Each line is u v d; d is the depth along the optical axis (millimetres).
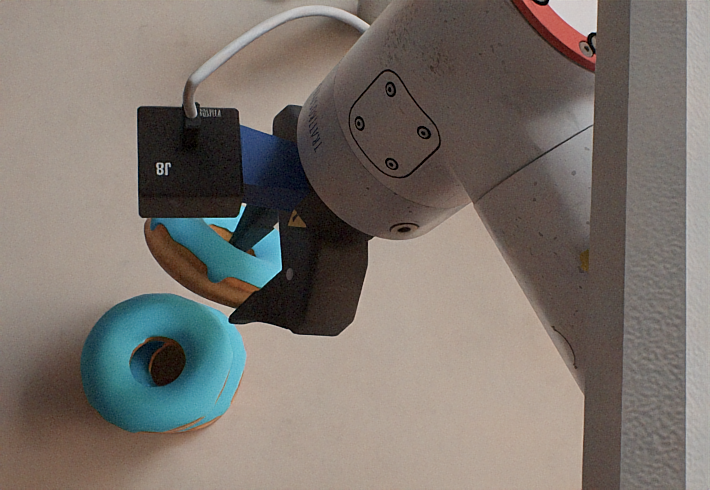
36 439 653
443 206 360
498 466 661
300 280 422
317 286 418
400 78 316
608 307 55
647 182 56
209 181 374
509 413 672
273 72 740
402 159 336
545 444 667
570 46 271
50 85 729
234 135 384
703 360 52
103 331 602
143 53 740
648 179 56
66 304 681
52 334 674
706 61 58
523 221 298
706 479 51
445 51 297
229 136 384
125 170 712
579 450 667
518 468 661
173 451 655
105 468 649
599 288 56
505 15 274
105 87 730
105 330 602
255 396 668
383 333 685
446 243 706
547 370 682
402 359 680
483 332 688
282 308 449
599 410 54
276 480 652
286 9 756
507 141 294
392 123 328
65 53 737
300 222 427
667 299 53
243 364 649
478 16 282
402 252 703
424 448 663
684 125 56
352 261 423
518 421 671
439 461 660
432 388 675
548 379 680
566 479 661
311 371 675
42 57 735
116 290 685
